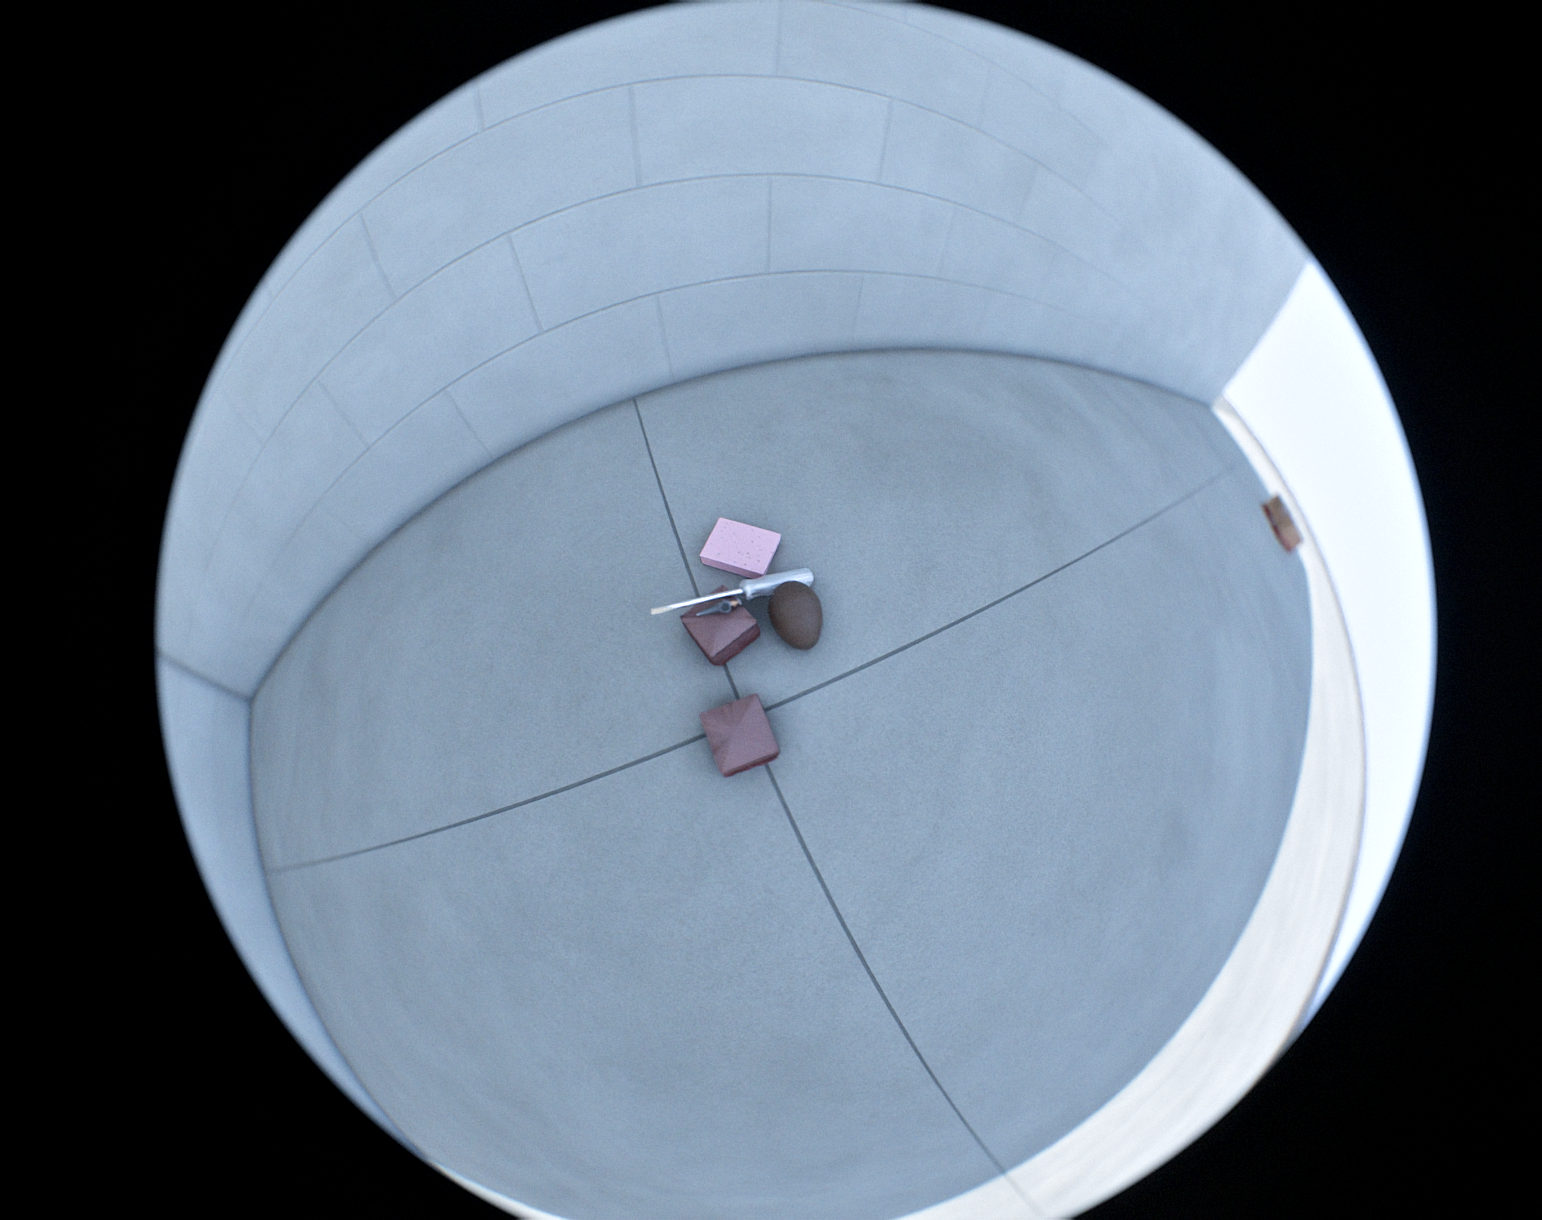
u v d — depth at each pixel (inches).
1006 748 15.43
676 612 16.96
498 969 9.44
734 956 11.66
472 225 5.16
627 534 18.41
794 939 12.12
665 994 10.57
